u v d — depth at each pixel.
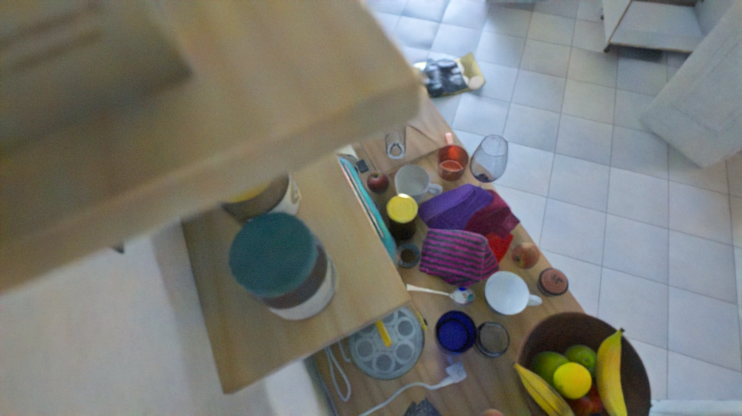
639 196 1.949
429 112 1.107
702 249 1.800
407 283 0.891
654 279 1.746
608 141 2.119
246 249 0.298
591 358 0.703
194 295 0.384
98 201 0.098
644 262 1.786
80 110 0.107
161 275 0.335
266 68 0.118
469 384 0.784
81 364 0.202
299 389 0.615
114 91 0.108
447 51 2.520
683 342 1.613
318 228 0.421
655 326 1.649
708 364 1.567
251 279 0.287
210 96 0.114
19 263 0.100
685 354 1.590
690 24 2.371
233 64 0.120
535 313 0.844
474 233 0.870
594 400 0.692
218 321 0.378
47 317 0.194
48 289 0.203
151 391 0.250
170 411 0.260
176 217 0.114
